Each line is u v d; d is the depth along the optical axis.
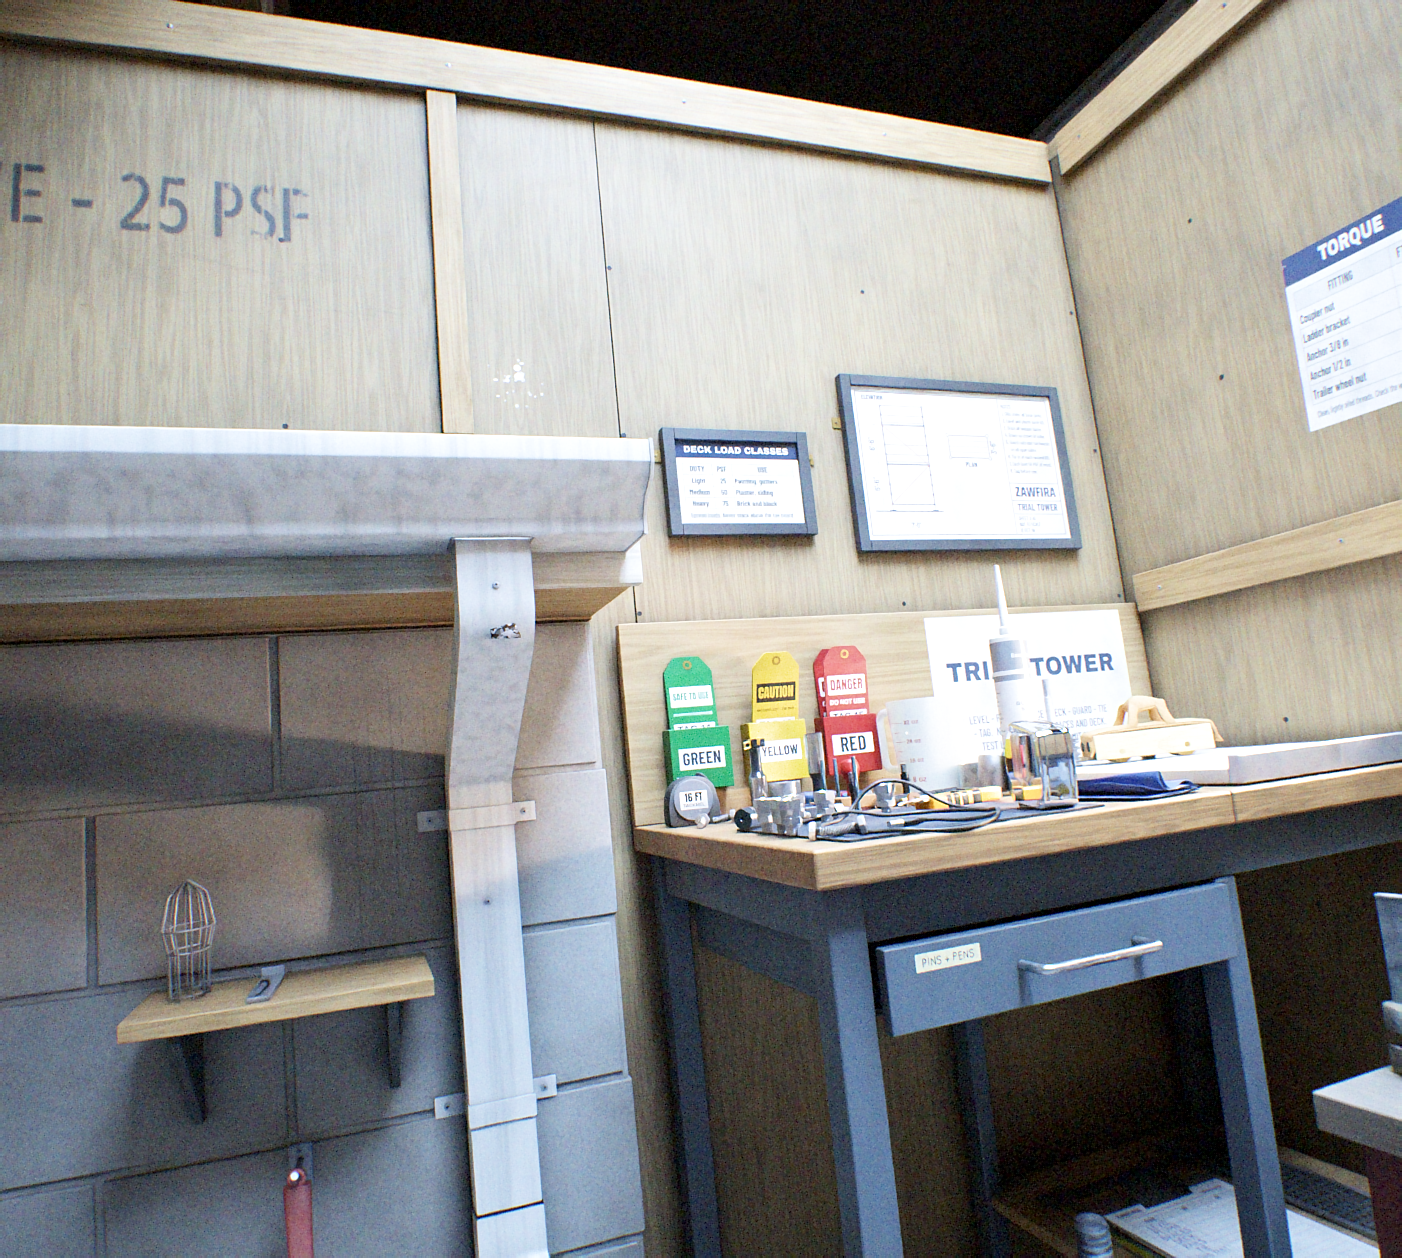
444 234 1.412
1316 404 1.385
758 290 1.599
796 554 1.536
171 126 1.314
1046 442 1.741
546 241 1.481
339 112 1.402
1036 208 1.855
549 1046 1.176
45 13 1.264
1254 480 1.490
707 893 1.147
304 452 0.849
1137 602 1.708
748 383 1.561
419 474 0.892
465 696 1.008
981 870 0.906
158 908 1.058
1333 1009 1.394
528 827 1.215
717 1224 1.249
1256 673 1.502
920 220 1.748
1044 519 1.708
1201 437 1.582
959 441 1.673
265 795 1.120
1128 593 1.749
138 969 1.041
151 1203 1.006
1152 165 1.648
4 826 1.021
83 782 1.054
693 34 2.916
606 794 1.257
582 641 1.282
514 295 1.447
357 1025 1.107
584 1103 1.179
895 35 2.998
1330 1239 1.162
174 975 1.011
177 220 1.295
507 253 1.455
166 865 1.069
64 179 1.253
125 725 1.079
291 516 0.877
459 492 0.920
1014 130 3.540
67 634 1.070
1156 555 1.683
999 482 1.688
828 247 1.665
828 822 1.011
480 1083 1.091
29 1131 0.980
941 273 1.742
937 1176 1.433
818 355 1.618
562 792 1.237
